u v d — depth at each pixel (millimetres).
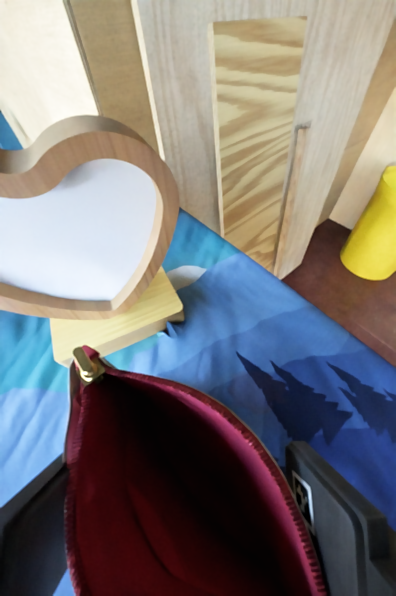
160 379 84
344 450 144
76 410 75
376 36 705
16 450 148
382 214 1248
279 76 536
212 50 416
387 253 1352
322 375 173
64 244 130
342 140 977
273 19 448
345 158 1411
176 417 120
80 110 522
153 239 149
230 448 94
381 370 171
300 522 60
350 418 155
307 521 63
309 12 506
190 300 218
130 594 55
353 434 149
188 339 194
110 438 87
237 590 77
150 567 69
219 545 101
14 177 86
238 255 247
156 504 92
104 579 53
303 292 1520
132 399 135
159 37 365
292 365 178
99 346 172
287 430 152
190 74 431
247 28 427
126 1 374
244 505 104
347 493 52
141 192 128
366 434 148
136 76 456
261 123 582
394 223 1214
